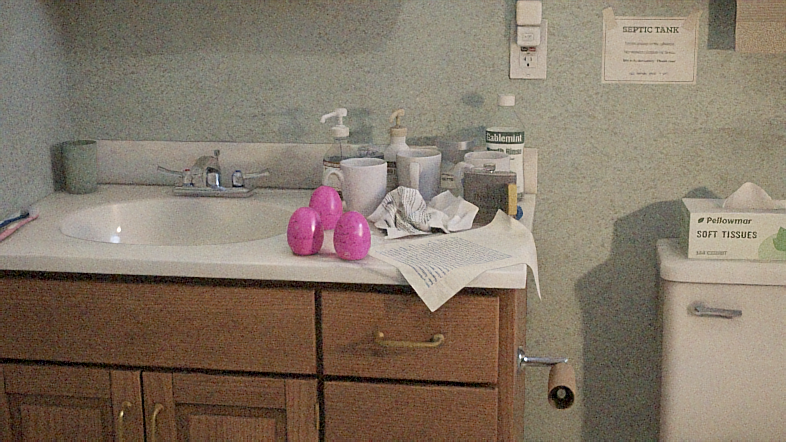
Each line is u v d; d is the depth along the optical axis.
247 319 1.894
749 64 2.215
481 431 1.878
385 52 2.313
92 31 2.391
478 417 1.873
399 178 2.184
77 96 2.429
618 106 2.271
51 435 2.000
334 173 2.268
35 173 2.290
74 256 1.903
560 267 2.364
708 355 2.144
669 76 2.242
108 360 1.949
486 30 2.274
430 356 1.861
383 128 2.350
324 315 1.871
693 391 2.166
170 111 2.407
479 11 2.267
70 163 2.326
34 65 2.271
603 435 2.435
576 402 2.427
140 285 1.908
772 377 2.137
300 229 1.876
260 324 1.892
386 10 2.293
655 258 2.331
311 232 1.878
